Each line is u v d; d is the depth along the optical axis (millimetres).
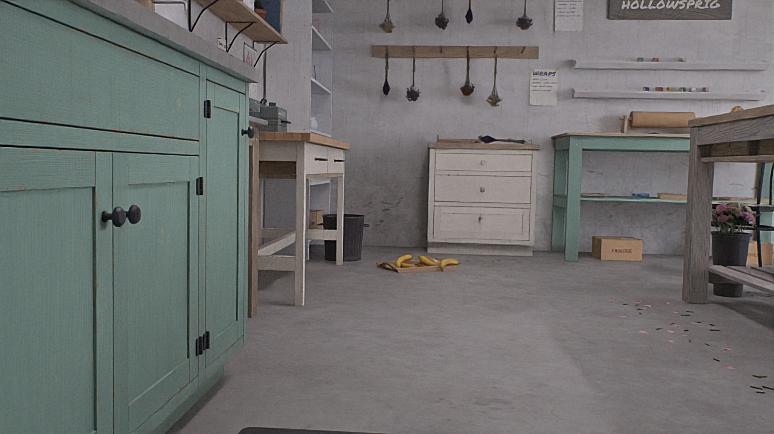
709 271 3362
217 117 1718
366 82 5389
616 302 3310
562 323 2830
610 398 1909
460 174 4948
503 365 2206
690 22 5171
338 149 4085
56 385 1009
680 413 1803
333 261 4519
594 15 5222
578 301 3315
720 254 3516
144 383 1320
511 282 3829
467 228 4974
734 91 5174
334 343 2434
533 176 4908
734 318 3003
